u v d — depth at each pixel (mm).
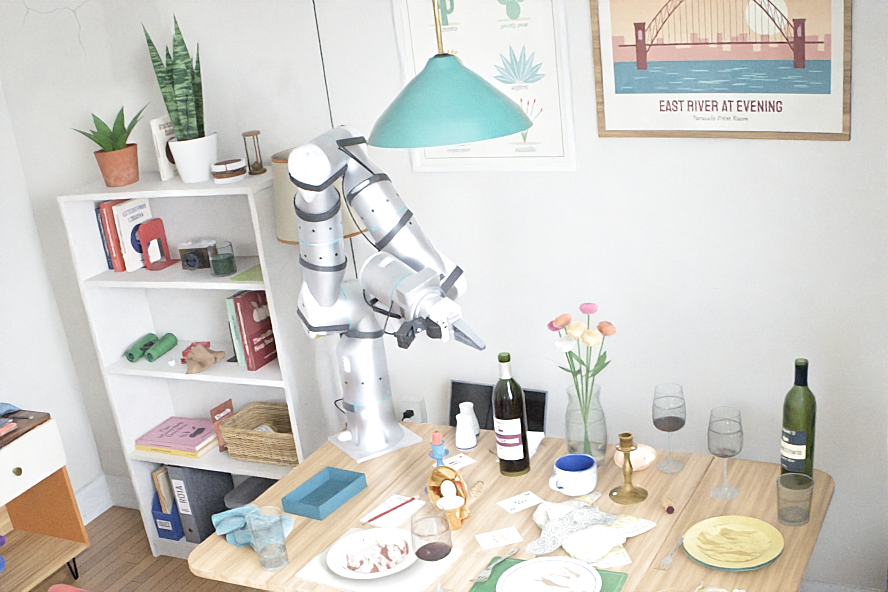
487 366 3232
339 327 2567
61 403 4009
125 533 4110
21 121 3534
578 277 2955
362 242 3198
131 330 3627
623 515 2294
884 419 2771
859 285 2624
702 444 3050
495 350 3191
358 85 2936
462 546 2290
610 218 2826
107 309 3507
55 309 3906
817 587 3110
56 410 3991
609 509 2366
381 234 2367
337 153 2297
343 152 2312
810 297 2696
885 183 2468
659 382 3011
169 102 2990
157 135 3133
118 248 3381
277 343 3160
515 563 2198
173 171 3225
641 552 2198
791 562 2111
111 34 3194
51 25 3272
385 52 2850
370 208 2343
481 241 3027
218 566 2321
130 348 3637
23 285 3746
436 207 3032
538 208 2900
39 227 3750
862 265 2595
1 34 3378
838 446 2868
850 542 2996
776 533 2159
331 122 3000
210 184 3032
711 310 2834
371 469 2658
